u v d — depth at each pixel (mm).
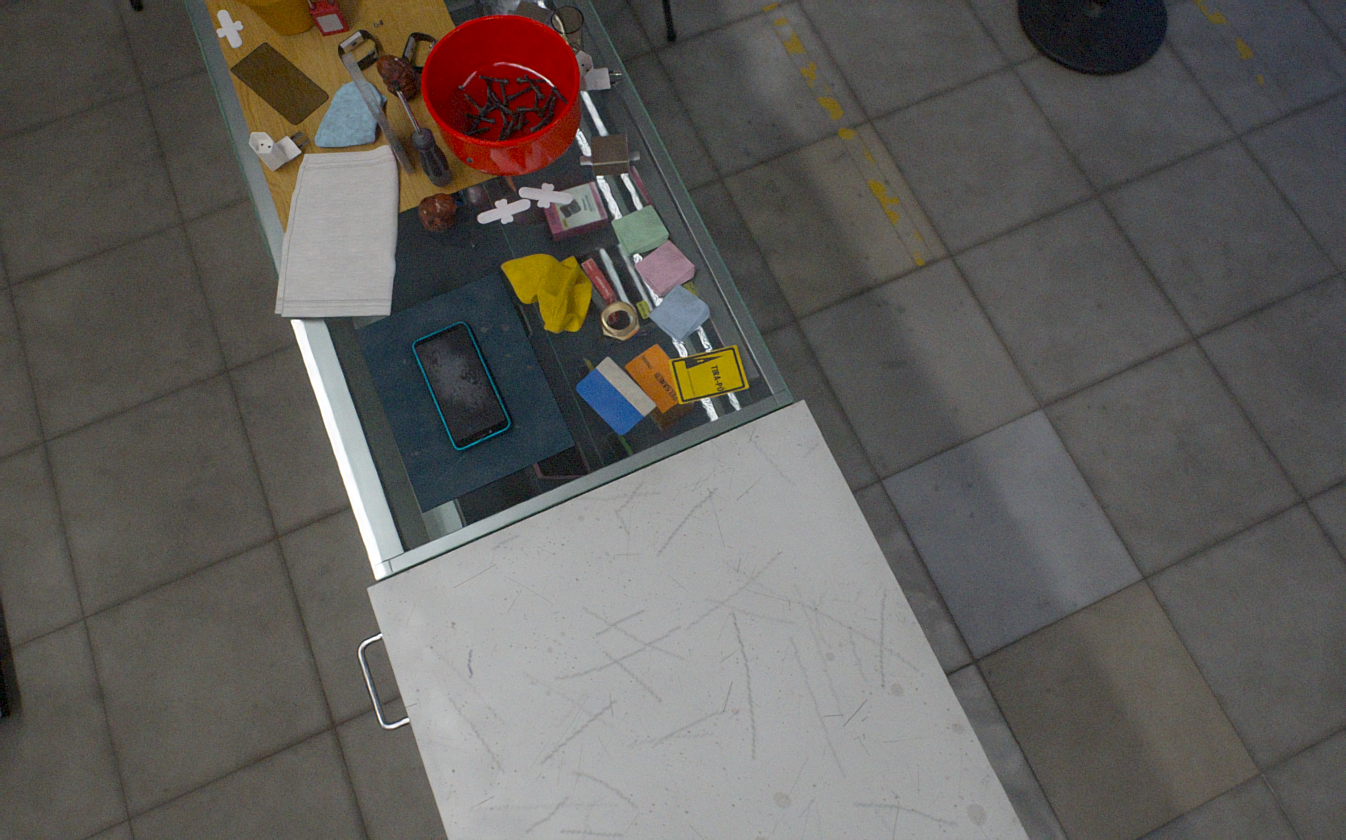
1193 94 2297
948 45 2343
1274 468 1983
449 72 1119
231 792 1767
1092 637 1866
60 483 1964
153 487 1962
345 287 1074
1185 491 1966
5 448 1989
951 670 1845
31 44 2335
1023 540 1931
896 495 1961
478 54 1135
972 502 1957
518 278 1056
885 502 1956
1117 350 2071
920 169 2224
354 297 1070
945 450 1994
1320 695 1831
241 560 1912
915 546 1926
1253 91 2301
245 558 1913
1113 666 1848
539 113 1138
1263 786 1777
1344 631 1872
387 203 1104
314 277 1078
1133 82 2308
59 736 1799
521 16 1088
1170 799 1769
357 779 1776
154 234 2159
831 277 2128
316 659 1848
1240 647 1861
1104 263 2143
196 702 1820
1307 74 2318
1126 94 2296
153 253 2143
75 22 2358
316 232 1095
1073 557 1919
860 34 2353
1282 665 1850
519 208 1114
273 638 1861
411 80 1138
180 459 1982
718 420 1038
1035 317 2097
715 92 2294
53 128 2254
